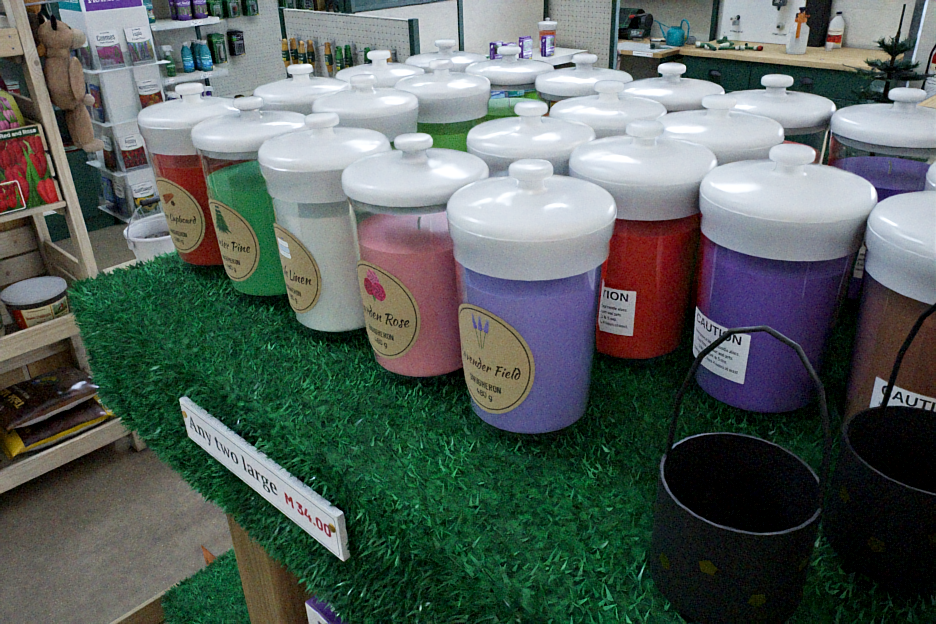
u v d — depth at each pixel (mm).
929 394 401
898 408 396
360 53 3188
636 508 430
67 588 2257
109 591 2242
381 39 3066
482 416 488
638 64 6282
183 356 599
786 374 473
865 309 425
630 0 6131
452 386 548
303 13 3364
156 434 681
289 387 549
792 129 622
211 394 554
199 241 715
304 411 526
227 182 643
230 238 643
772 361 469
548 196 434
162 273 743
